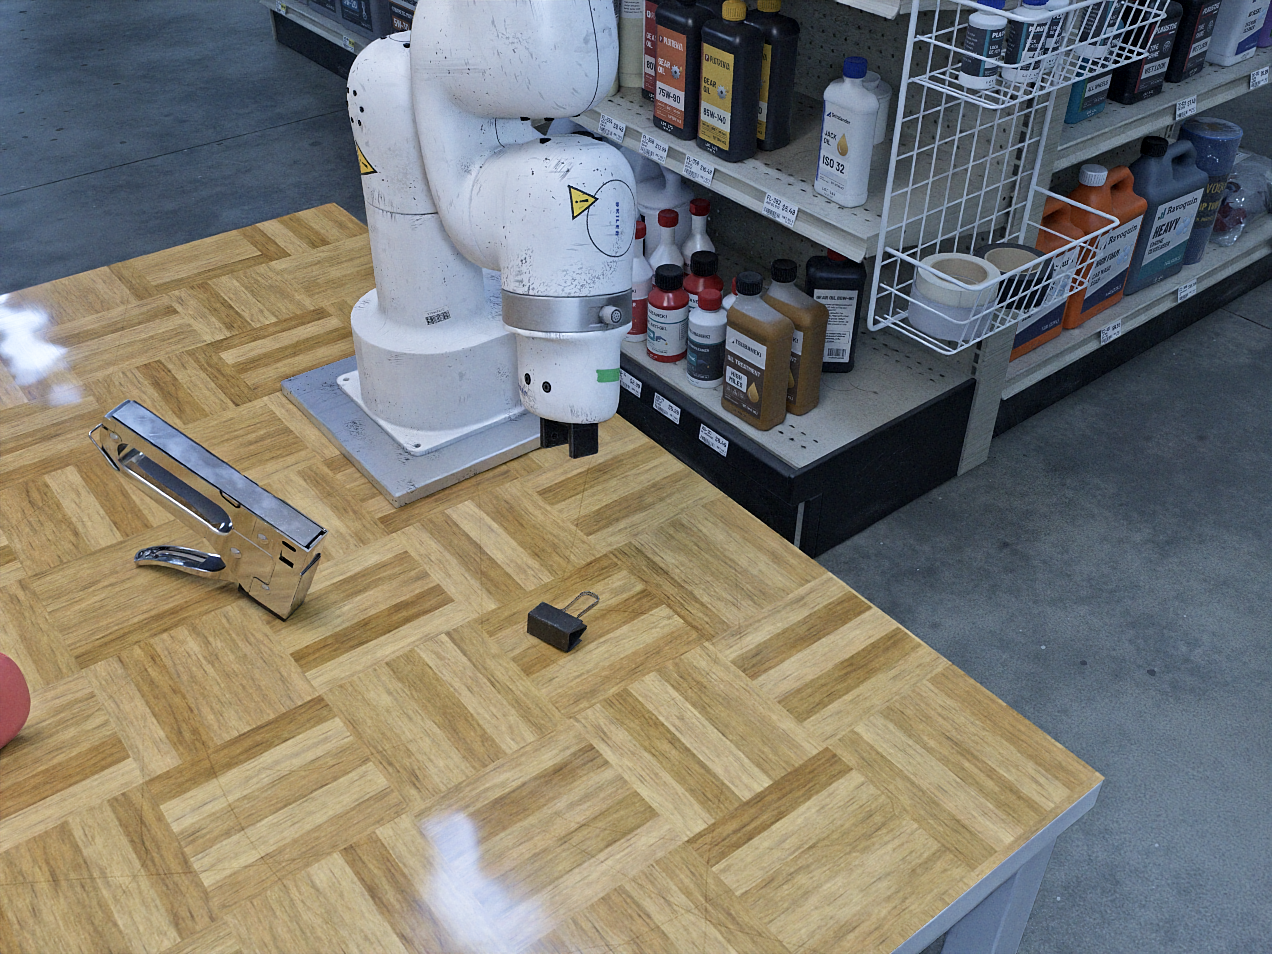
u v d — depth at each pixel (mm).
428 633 787
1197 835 1574
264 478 914
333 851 655
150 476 774
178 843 658
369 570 834
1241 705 1752
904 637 789
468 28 647
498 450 923
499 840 662
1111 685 1780
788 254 2311
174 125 3425
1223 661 1821
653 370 2072
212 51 3920
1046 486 2155
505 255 705
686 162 1914
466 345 899
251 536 755
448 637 784
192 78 3723
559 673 760
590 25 641
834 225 1724
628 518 882
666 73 1914
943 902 635
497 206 697
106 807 676
